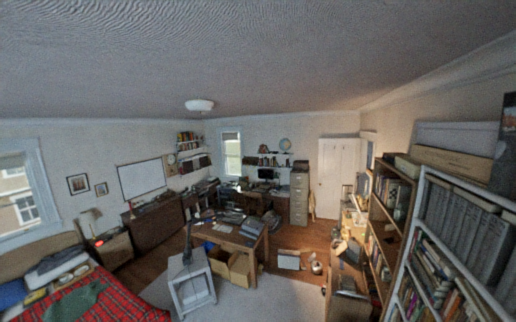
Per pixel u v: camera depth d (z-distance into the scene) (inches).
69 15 12.38
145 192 122.24
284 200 139.27
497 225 13.82
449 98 33.07
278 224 137.27
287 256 91.46
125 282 82.11
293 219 141.69
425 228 26.07
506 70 19.37
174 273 64.06
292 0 14.49
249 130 169.95
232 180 183.57
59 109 51.81
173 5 13.92
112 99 48.29
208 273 68.90
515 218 12.11
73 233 76.18
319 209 149.95
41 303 46.45
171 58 25.53
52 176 70.14
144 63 25.98
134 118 109.23
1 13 9.79
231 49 24.57
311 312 67.67
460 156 19.67
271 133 161.74
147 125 123.63
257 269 95.56
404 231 33.63
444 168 23.05
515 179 12.11
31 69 20.41
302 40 22.56
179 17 15.79
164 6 13.86
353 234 77.24
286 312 68.55
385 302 38.09
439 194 23.61
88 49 18.72
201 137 174.74
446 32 17.90
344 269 59.05
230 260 87.43
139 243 100.41
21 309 43.03
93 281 59.36
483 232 15.35
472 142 18.29
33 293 48.08
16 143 56.86
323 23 18.30
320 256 103.18
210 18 16.59
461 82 28.75
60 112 57.49
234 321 65.05
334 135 140.50
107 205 96.07
